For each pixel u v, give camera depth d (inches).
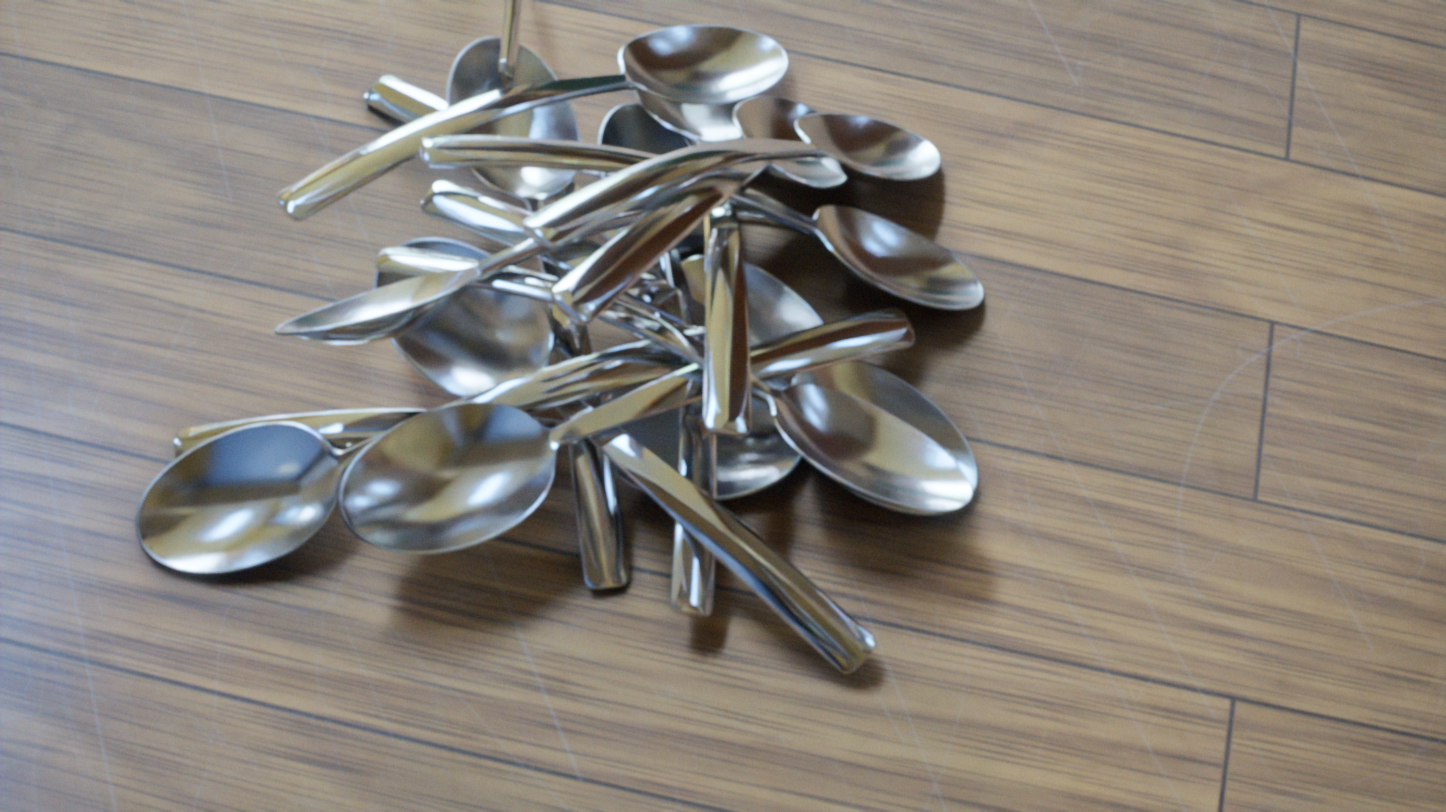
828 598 22.72
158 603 22.78
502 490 22.71
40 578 22.82
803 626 22.64
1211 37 27.68
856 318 24.25
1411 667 23.45
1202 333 25.41
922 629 23.28
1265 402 25.00
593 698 22.62
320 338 21.94
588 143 23.55
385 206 25.48
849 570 23.57
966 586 23.57
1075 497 24.21
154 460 23.62
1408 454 24.79
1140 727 22.89
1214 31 27.74
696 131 25.93
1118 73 27.27
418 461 22.68
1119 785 22.54
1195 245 26.03
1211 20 27.83
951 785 22.42
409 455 22.64
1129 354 25.19
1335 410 25.02
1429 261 26.18
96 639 22.53
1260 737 22.92
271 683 22.44
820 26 27.28
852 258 25.03
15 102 25.87
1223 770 22.70
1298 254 26.08
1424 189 26.73
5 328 24.30
